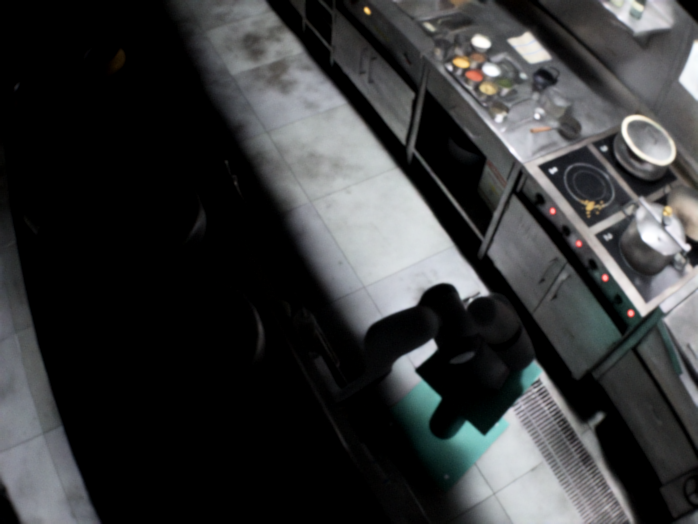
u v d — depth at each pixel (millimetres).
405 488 1720
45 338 1145
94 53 1556
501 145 2481
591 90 2693
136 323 1180
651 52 2319
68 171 1373
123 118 1470
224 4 4234
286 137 3520
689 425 2037
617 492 2533
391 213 3276
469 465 2585
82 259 1248
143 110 1487
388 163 3458
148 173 1306
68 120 1433
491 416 2003
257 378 1139
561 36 2818
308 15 3835
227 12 4175
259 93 3708
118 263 1206
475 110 2543
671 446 2269
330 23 3721
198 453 1055
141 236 1213
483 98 2548
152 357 1079
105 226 1221
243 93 3703
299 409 1112
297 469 1053
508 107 2506
